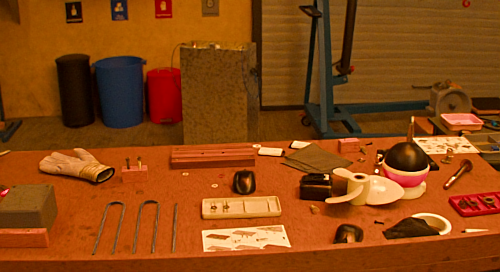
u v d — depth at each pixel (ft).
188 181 4.826
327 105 13.054
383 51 15.388
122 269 3.375
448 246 3.545
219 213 4.186
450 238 3.522
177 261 3.385
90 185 4.745
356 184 4.321
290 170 5.030
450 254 3.574
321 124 12.247
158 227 4.087
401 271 3.584
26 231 3.744
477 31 15.379
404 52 15.451
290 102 15.744
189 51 11.214
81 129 14.420
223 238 3.942
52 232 3.987
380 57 15.451
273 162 5.200
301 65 15.345
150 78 14.364
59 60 13.955
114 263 3.353
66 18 14.471
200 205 4.414
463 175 4.878
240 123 11.516
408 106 14.665
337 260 3.493
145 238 3.938
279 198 4.521
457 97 13.073
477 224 4.044
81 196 4.547
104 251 3.765
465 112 13.113
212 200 4.416
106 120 14.498
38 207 3.777
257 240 3.915
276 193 4.605
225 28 15.027
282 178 4.874
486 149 5.802
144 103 15.646
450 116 6.715
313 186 4.426
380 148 5.504
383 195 4.340
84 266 3.344
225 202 4.426
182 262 3.391
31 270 3.326
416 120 13.938
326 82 12.828
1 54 14.657
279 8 14.665
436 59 15.618
